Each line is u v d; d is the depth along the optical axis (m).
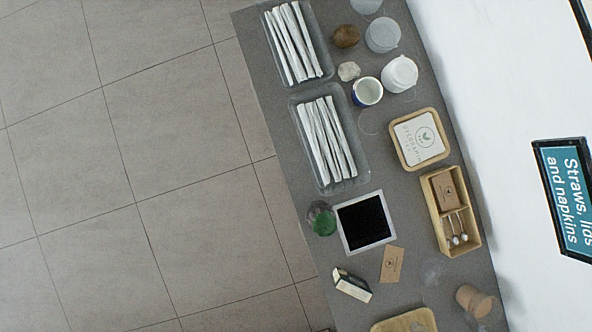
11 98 1.809
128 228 1.792
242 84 1.809
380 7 0.890
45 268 1.786
